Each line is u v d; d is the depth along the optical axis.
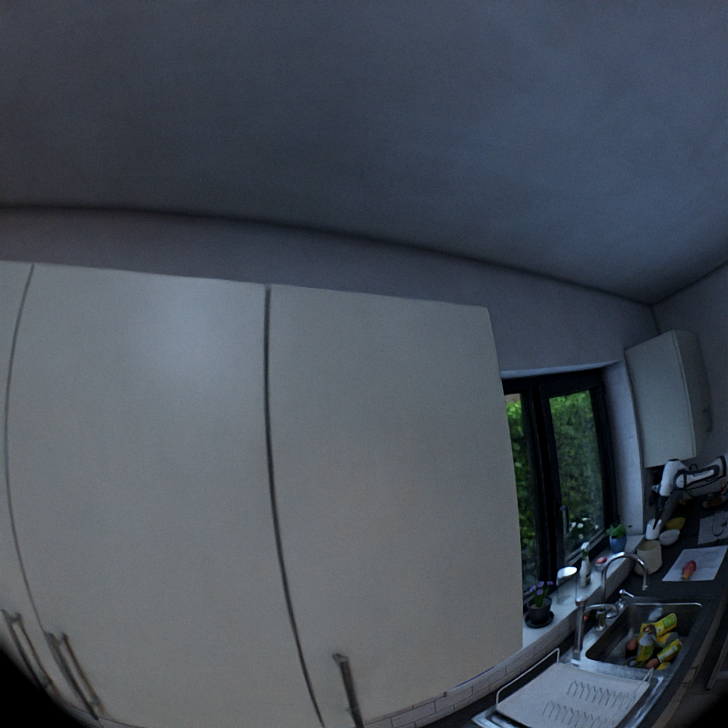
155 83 0.403
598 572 0.955
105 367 0.290
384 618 0.307
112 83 0.358
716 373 1.456
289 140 0.621
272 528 0.313
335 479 0.373
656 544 0.944
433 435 0.456
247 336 0.396
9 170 0.364
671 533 1.045
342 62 0.471
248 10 0.340
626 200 0.873
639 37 0.355
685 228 1.031
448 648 0.308
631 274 1.459
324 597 0.295
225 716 0.132
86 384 0.268
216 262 0.760
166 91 0.429
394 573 0.345
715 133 0.520
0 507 0.120
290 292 0.446
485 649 0.322
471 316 0.579
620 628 0.628
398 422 0.441
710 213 0.908
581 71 0.472
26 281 0.251
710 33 0.255
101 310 0.309
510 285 1.230
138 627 0.165
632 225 1.015
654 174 0.740
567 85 0.511
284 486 0.342
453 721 0.386
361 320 0.479
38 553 0.132
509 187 0.827
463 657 0.305
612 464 1.380
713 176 0.694
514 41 0.433
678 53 0.349
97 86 0.345
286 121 0.574
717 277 1.504
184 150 0.573
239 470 0.327
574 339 1.315
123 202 0.650
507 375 1.148
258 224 0.855
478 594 0.370
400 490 0.401
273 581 0.281
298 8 0.359
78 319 0.287
